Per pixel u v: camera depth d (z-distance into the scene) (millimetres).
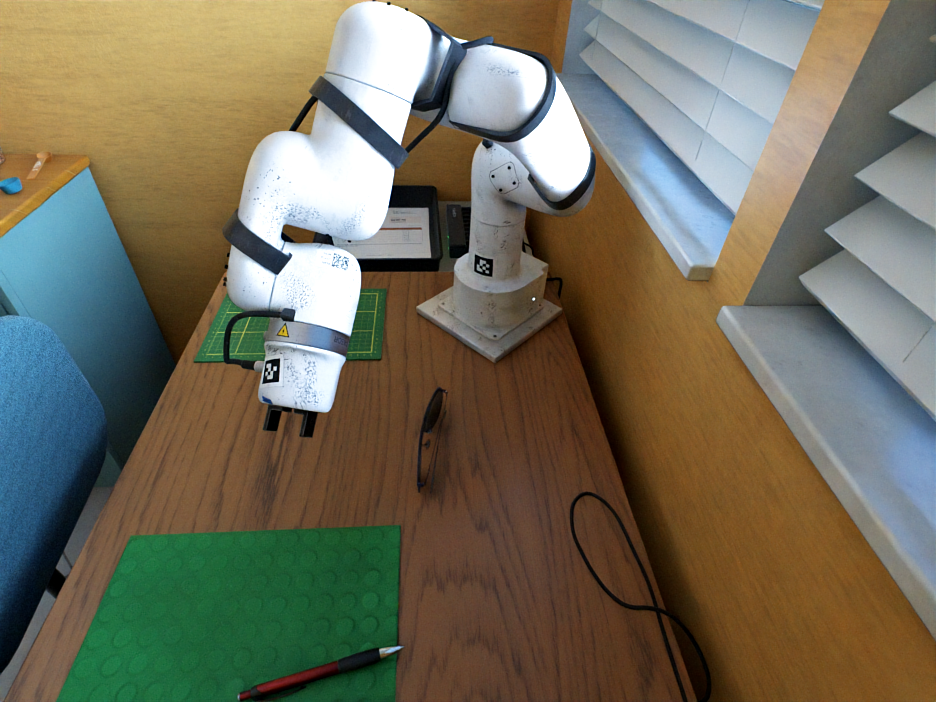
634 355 703
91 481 721
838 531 357
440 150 1254
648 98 750
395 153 459
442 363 775
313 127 455
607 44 877
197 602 501
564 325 856
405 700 449
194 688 447
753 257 446
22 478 591
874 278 385
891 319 362
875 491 315
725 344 489
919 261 340
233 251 460
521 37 1108
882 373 397
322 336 476
